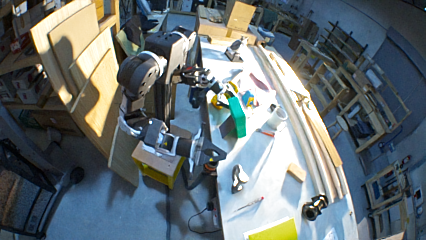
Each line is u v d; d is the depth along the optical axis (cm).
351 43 432.9
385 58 282.1
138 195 118.4
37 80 63.8
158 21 172.9
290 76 118.7
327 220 56.2
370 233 128.7
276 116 76.3
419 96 154.7
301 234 50.6
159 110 71.3
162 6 192.8
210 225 119.4
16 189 31.7
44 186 63.2
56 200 81.8
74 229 76.0
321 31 591.1
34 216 45.9
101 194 106.5
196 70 64.9
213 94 86.7
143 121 46.7
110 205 104.2
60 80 39.6
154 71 40.1
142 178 128.5
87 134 64.8
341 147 232.2
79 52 47.8
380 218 129.5
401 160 228.4
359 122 234.0
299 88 105.7
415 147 173.0
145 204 115.7
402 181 112.9
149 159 95.7
